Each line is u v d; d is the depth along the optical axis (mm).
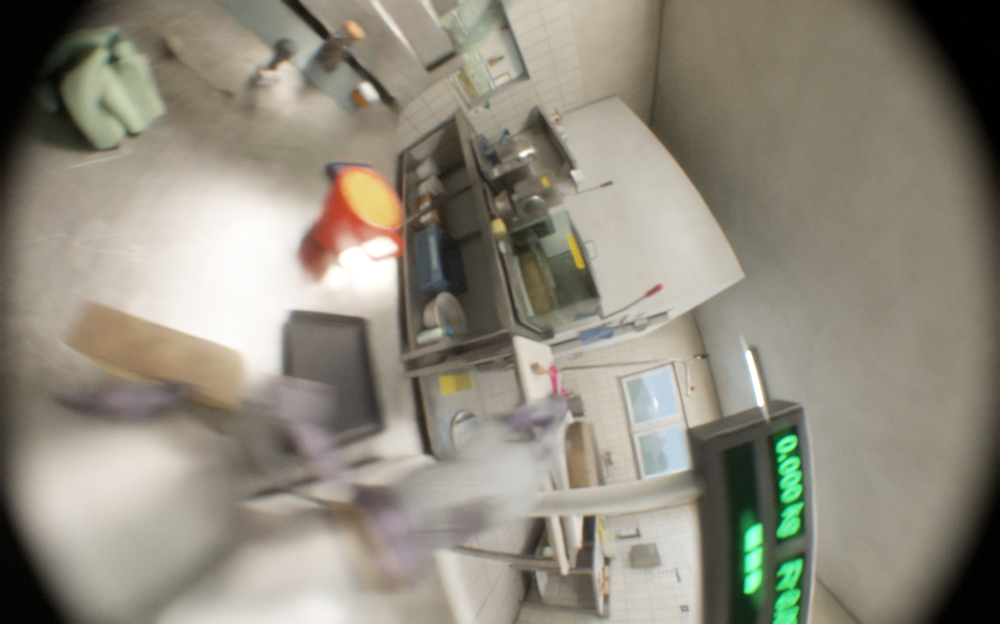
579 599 1520
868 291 476
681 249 1330
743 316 1703
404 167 1845
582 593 1588
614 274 1518
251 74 164
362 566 65
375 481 195
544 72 1457
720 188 1456
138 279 83
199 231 135
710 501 124
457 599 204
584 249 1110
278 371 200
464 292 1855
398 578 69
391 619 118
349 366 290
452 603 178
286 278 231
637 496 157
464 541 111
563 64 1385
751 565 91
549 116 1788
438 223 1880
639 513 2635
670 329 2961
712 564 108
